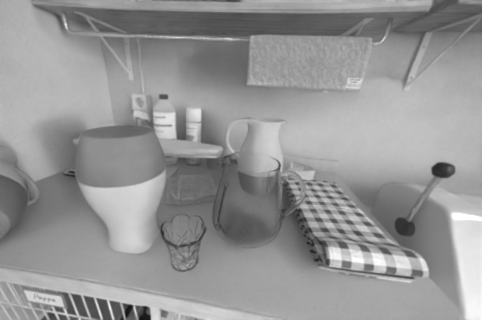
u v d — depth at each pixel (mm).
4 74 510
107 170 289
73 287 325
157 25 632
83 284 318
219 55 736
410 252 342
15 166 493
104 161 287
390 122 730
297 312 291
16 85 535
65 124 673
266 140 542
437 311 311
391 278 338
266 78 533
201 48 737
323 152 806
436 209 426
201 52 742
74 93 693
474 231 389
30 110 571
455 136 717
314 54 500
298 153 823
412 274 324
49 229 419
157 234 412
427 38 627
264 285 327
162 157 358
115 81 831
